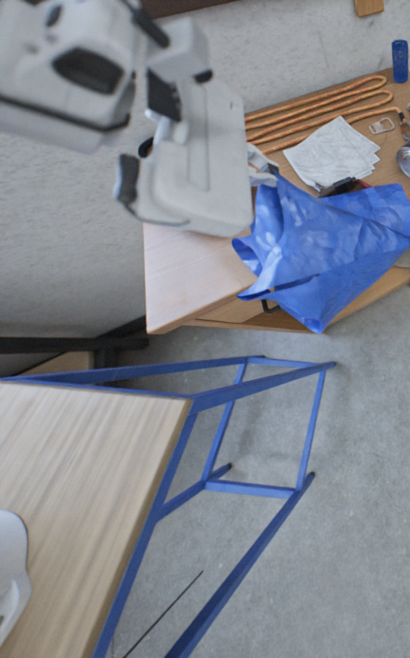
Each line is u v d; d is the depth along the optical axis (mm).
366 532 819
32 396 355
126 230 697
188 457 912
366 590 762
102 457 323
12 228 558
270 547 805
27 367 961
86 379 479
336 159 517
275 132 563
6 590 263
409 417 961
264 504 852
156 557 797
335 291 379
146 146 535
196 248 430
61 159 502
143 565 790
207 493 866
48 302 765
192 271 410
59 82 141
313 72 600
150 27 146
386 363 1048
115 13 141
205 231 222
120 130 180
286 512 682
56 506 302
